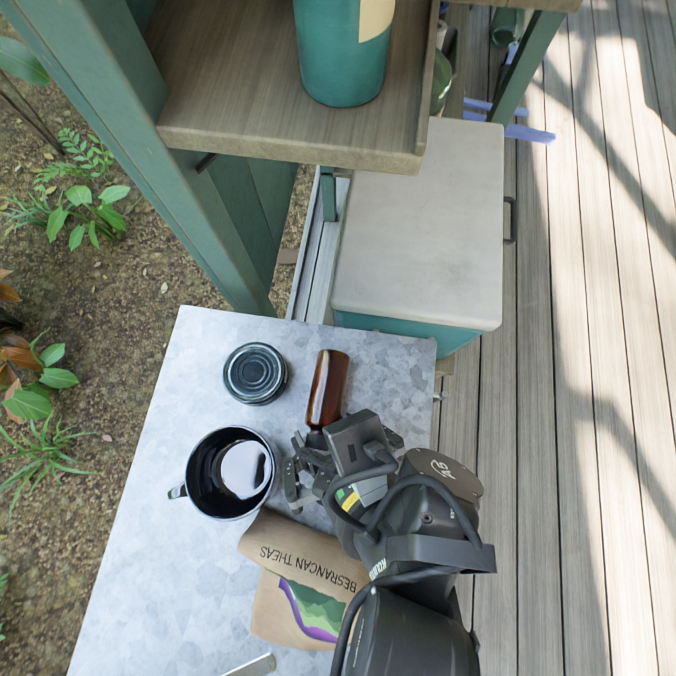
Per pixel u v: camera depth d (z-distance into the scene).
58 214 1.570
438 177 0.824
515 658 1.091
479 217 0.790
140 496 0.436
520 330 1.415
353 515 0.279
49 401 1.459
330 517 0.306
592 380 1.354
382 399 0.470
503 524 1.204
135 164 0.323
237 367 0.453
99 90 0.253
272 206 0.790
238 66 0.301
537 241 1.539
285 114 0.284
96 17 0.212
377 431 0.261
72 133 1.809
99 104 0.264
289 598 0.382
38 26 0.216
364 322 0.818
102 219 1.726
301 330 0.500
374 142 0.275
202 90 0.292
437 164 0.835
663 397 1.331
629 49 1.893
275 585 0.394
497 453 1.274
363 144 0.274
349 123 0.281
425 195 0.809
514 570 1.163
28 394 1.343
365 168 0.289
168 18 0.320
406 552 0.206
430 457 0.262
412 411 0.465
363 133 0.277
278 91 0.292
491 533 1.196
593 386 1.345
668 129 1.724
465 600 1.138
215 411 0.467
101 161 1.825
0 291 1.426
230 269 0.506
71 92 0.261
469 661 0.173
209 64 0.302
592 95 1.795
